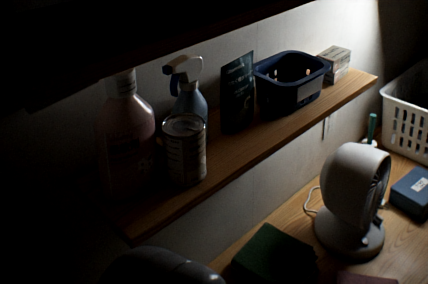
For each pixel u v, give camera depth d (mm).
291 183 1455
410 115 1585
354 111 1654
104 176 761
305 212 1406
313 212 1406
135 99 746
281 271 1160
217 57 1037
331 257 1250
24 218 788
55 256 858
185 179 807
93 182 826
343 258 1247
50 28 440
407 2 1735
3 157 731
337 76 1180
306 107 1071
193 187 814
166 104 961
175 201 781
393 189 1418
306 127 1011
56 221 838
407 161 1640
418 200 1371
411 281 1181
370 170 1163
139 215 751
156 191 804
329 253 1262
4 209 756
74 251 888
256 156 898
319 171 1579
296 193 1484
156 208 766
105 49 497
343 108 1581
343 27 1426
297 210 1414
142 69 888
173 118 831
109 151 736
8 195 755
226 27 596
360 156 1201
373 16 1557
